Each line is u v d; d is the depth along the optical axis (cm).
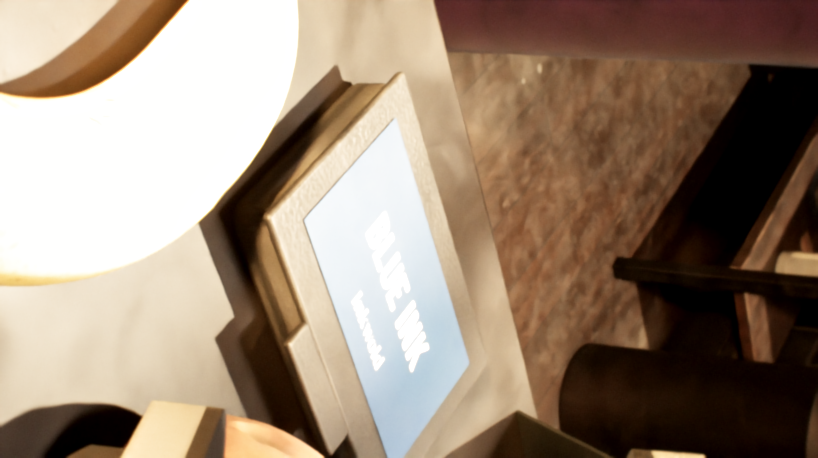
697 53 165.8
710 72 313.8
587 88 265.5
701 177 313.5
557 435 53.3
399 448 45.1
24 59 34.0
